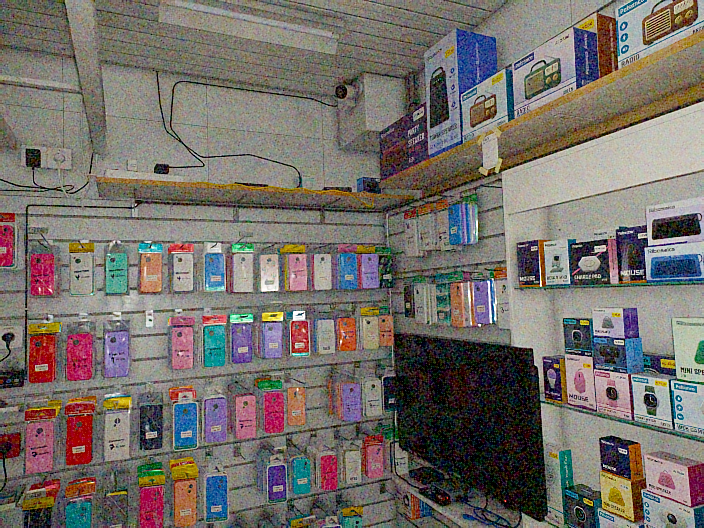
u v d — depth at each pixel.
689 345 1.103
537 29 1.680
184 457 2.166
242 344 2.159
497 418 1.550
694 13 1.032
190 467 2.032
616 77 1.168
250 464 2.280
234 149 2.368
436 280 2.098
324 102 2.580
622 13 1.172
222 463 2.231
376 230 2.636
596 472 1.493
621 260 1.287
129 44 2.012
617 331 1.259
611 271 1.278
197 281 2.216
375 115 2.326
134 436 2.094
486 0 1.794
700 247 1.076
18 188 2.002
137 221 2.158
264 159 2.425
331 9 1.810
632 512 1.232
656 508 1.175
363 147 2.578
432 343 1.869
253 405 2.103
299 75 2.332
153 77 2.242
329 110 2.588
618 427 1.426
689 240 1.100
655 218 1.168
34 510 1.788
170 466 2.099
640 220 1.360
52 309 2.007
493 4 1.821
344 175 2.597
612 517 1.273
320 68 2.269
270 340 2.159
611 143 1.247
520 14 1.751
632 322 1.260
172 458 2.148
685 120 1.088
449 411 1.776
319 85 2.449
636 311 1.270
